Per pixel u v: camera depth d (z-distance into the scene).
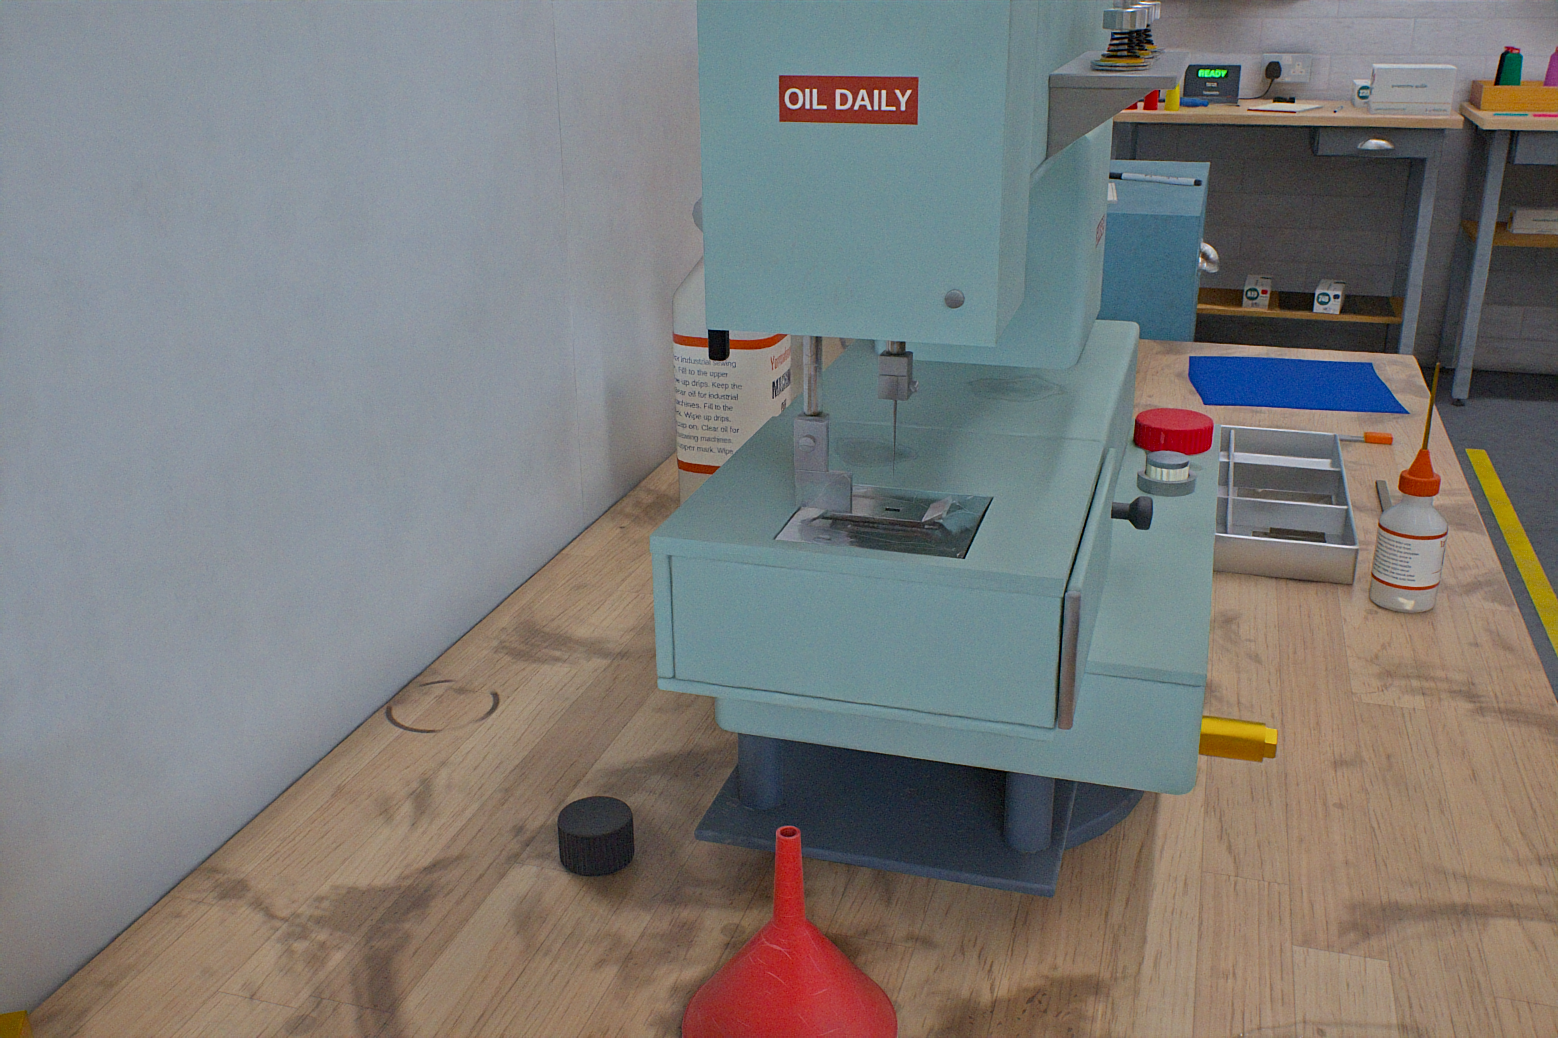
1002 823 0.693
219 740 0.757
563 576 1.091
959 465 0.662
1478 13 4.451
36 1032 0.630
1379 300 4.642
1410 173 4.569
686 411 1.177
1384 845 0.752
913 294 0.525
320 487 0.823
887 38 0.497
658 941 0.684
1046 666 0.554
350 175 0.823
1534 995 0.643
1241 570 1.080
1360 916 0.696
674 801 0.798
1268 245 4.854
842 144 0.514
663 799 0.800
